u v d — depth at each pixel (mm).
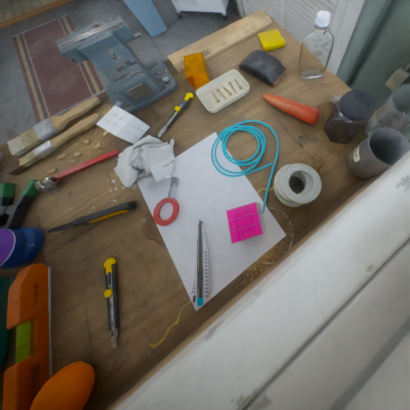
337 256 141
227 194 375
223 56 513
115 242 347
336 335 124
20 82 1652
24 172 401
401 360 111
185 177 389
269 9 1465
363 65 1110
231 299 312
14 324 272
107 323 304
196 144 416
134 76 401
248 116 441
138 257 338
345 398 115
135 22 1915
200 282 311
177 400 115
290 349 122
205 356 122
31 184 373
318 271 138
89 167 402
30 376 262
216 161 396
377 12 808
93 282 325
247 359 121
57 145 412
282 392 115
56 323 305
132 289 320
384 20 864
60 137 414
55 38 1844
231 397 115
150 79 418
